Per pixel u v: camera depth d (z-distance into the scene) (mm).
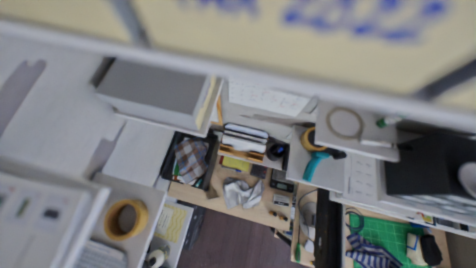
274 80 169
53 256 219
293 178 685
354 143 489
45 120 378
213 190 1199
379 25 111
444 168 398
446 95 142
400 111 164
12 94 316
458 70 137
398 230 1093
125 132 642
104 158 570
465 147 414
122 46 183
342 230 777
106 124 546
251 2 118
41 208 240
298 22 122
